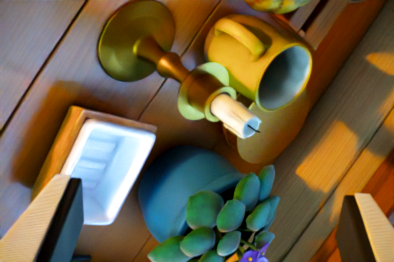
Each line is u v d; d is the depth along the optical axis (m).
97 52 0.557
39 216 0.089
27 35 0.501
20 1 0.480
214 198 0.602
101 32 0.548
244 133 0.469
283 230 0.808
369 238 0.090
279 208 0.822
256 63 0.578
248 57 0.586
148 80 0.616
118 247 0.727
